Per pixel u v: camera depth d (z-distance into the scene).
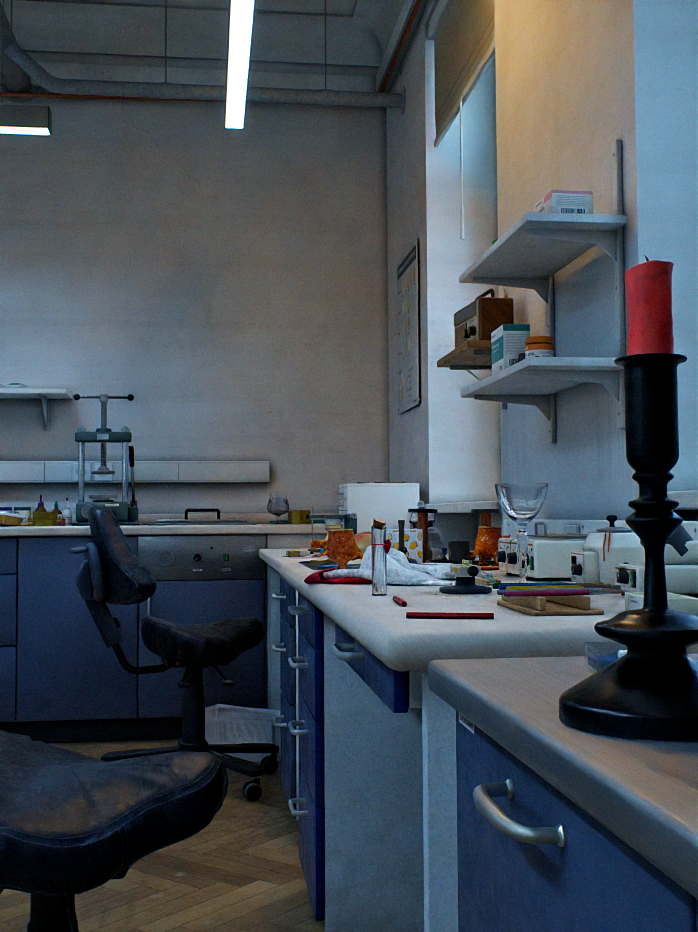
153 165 5.362
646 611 0.735
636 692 0.700
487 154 4.539
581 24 2.625
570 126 2.704
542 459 2.930
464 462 4.456
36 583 4.554
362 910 2.330
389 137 5.413
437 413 4.453
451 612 1.264
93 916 2.598
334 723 2.344
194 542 4.645
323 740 2.364
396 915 2.338
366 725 2.352
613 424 2.416
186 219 5.368
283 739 3.395
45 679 4.538
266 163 5.433
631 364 0.743
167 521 4.736
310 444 5.386
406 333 4.875
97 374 5.274
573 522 2.330
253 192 5.417
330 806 2.333
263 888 2.785
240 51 3.597
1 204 5.259
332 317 5.434
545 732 0.706
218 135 5.411
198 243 5.369
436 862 1.136
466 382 4.475
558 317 2.796
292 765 3.125
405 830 2.351
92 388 5.267
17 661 4.528
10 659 4.527
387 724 2.358
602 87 2.485
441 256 4.490
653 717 0.679
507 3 3.275
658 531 0.733
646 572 0.743
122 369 5.290
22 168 5.281
